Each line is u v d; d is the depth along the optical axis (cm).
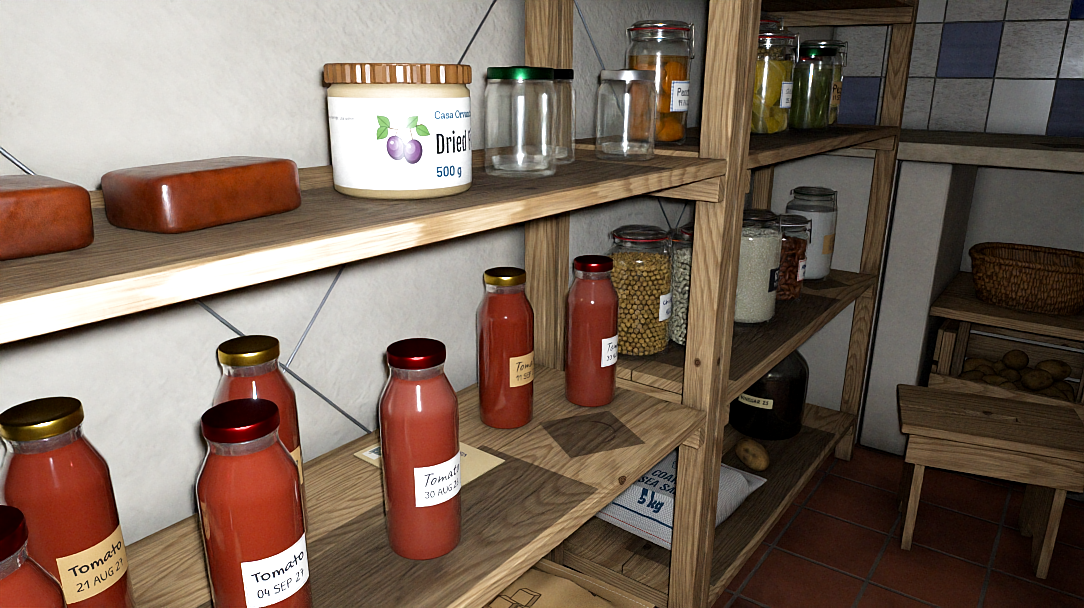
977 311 186.6
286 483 57.4
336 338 95.0
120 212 49.1
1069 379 217.0
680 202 167.4
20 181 43.5
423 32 97.2
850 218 196.1
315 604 67.8
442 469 71.6
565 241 123.0
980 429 152.3
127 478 76.2
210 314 80.3
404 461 70.5
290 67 82.6
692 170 89.4
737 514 150.6
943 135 203.6
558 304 125.1
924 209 184.6
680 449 112.6
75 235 43.6
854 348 192.0
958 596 148.0
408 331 105.3
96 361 71.6
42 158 64.7
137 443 76.4
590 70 129.5
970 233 223.4
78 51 65.4
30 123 63.5
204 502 55.7
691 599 118.2
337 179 64.8
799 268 157.3
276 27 80.3
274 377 71.5
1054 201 208.9
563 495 86.0
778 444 179.7
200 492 56.1
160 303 40.0
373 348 100.5
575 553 140.9
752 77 98.7
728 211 100.5
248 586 57.2
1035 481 148.4
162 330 76.3
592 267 103.2
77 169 67.1
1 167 62.3
